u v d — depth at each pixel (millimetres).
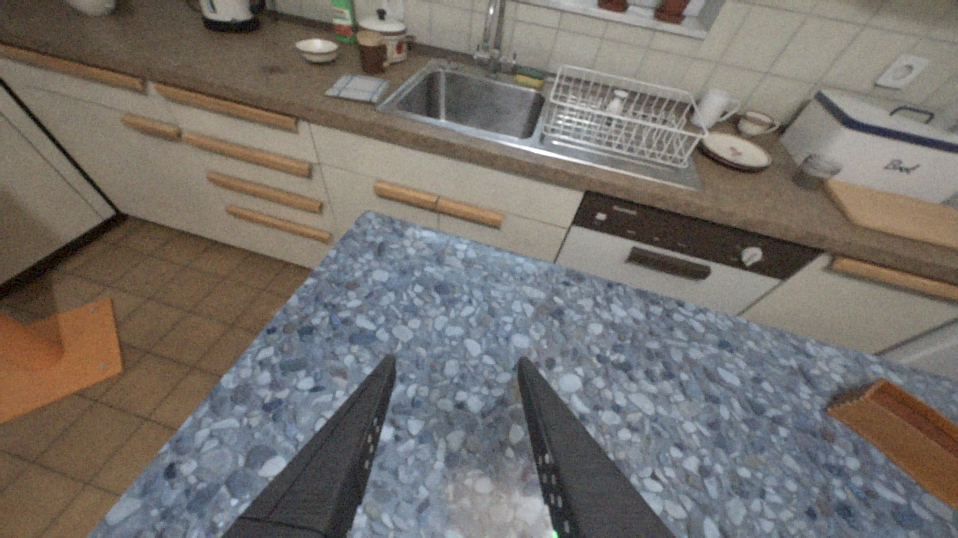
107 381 1200
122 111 1105
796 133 1027
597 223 928
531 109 1162
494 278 784
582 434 138
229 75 941
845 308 917
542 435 139
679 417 616
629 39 1076
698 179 856
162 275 1512
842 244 772
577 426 143
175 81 936
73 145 1313
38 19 1039
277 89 920
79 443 1072
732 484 552
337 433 134
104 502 987
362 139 935
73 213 1435
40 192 1320
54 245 1405
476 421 570
